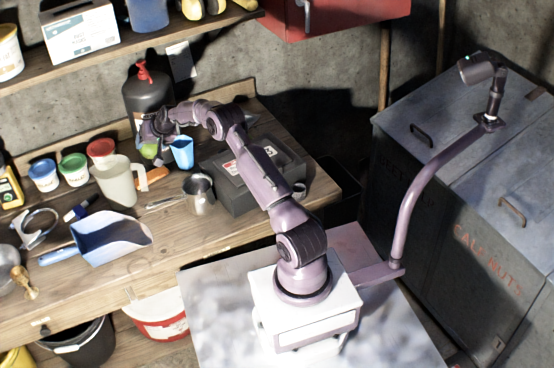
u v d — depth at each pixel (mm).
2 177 1332
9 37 1121
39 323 1209
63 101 1478
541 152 1508
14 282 1093
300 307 991
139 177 1477
